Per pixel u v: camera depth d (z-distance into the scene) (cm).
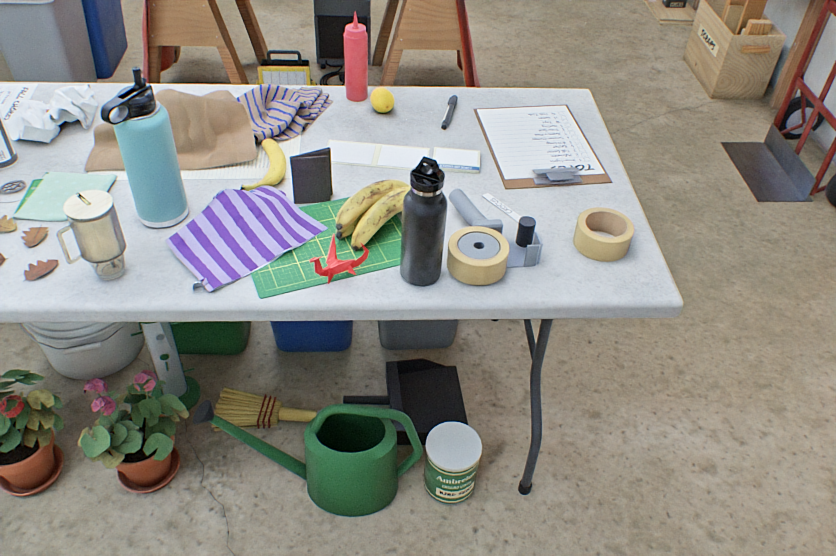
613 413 200.9
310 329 204.9
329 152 139.4
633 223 143.4
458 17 272.4
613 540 173.6
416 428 194.4
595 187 151.8
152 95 123.0
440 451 171.0
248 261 130.1
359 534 172.3
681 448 193.4
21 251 130.7
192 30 276.7
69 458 184.2
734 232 261.5
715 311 231.7
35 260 129.1
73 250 131.4
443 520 175.7
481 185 150.7
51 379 202.1
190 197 144.1
